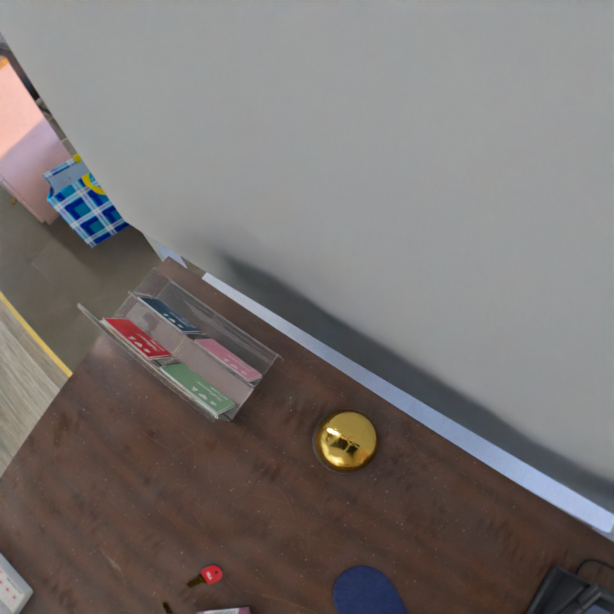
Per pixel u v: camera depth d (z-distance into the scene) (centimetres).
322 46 16.8
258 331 48.4
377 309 42.1
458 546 38.1
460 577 36.5
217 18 18.1
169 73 25.2
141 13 20.1
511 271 23.4
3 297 149.7
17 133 119.0
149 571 36.8
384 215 27.0
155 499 40.3
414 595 36.0
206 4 17.4
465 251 24.8
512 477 102.0
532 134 14.4
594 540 36.8
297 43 17.4
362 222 29.5
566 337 24.9
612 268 17.1
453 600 35.4
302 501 40.7
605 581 34.2
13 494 39.2
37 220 166.2
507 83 13.0
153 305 44.8
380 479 41.6
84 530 38.3
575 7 8.5
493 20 10.9
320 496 40.9
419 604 35.5
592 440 35.4
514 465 103.4
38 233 163.0
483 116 15.3
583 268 18.7
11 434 126.4
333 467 39.5
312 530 39.3
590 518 94.6
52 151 140.7
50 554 36.6
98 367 46.3
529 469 102.6
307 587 36.7
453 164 19.1
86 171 140.5
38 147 132.6
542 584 35.2
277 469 42.1
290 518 39.9
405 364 52.2
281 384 45.9
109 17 21.7
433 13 12.1
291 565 37.7
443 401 56.4
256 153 29.3
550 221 17.8
